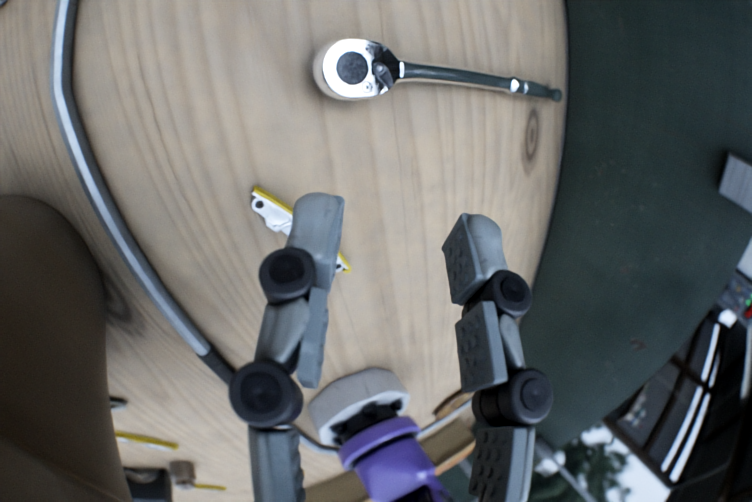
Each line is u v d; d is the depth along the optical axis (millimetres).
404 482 249
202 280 196
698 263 181
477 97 232
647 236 250
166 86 123
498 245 72
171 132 139
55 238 94
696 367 1482
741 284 486
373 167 221
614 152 261
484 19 192
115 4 75
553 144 324
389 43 174
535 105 272
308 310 54
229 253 198
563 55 255
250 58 140
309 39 150
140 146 131
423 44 184
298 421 359
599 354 371
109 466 55
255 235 202
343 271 247
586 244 354
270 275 56
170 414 241
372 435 284
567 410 474
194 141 149
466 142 252
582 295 387
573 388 447
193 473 288
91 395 72
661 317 246
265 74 150
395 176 235
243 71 143
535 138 299
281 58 149
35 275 64
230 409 281
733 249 129
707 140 134
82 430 51
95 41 81
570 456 28377
